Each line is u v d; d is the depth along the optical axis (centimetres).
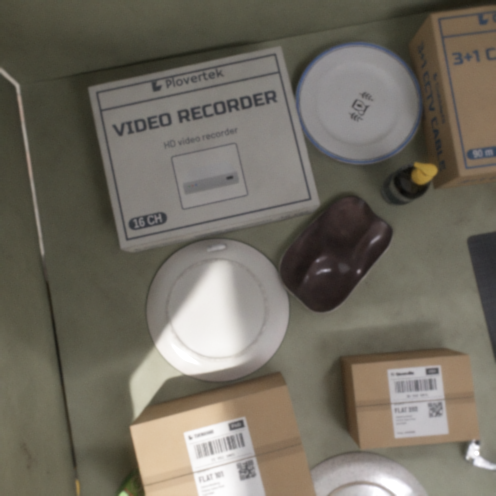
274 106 80.2
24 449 67.0
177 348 83.2
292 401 84.1
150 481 71.4
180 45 86.7
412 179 75.7
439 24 79.7
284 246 86.8
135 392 84.4
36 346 76.8
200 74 80.8
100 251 86.8
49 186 87.9
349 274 84.7
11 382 66.9
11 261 73.7
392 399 75.4
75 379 84.6
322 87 88.5
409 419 75.1
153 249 86.8
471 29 79.6
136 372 84.7
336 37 90.5
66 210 87.5
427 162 88.2
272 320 83.6
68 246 86.9
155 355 85.0
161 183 79.0
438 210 87.3
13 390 67.0
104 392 84.4
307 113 87.1
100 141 79.7
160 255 86.7
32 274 80.4
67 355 85.0
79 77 89.9
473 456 80.5
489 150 77.6
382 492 81.0
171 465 71.6
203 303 83.9
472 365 84.6
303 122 86.7
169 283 84.3
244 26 84.4
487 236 86.6
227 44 89.5
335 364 84.7
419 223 87.1
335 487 81.2
